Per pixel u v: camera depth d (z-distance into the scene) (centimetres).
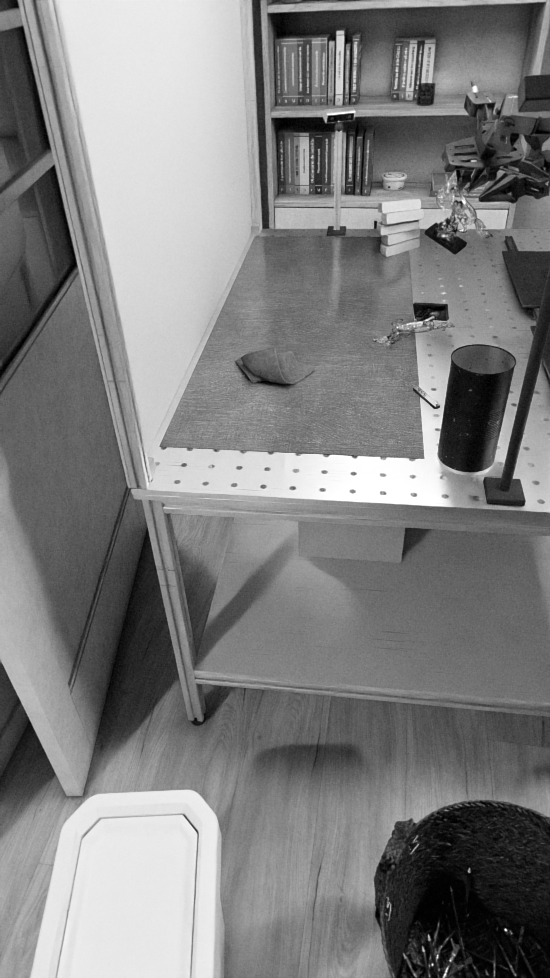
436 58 236.9
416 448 122.0
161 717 167.5
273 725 164.5
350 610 162.3
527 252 189.1
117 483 190.7
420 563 173.6
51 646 135.4
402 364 146.7
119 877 98.4
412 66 230.1
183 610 138.6
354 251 202.7
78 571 155.2
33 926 132.3
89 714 157.8
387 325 162.1
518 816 114.9
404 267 190.9
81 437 159.3
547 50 231.5
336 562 175.2
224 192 177.0
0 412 113.3
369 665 149.6
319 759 157.0
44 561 134.4
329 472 117.6
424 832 114.9
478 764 154.4
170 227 131.0
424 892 126.5
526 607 160.7
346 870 137.9
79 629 155.0
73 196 85.6
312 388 140.3
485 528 112.4
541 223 266.8
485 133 121.4
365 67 242.3
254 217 218.7
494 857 120.8
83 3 87.7
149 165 116.8
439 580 168.7
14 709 162.5
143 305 117.7
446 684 144.9
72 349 150.9
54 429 141.5
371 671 148.3
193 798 104.9
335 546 173.5
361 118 252.9
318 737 161.4
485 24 228.4
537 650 150.8
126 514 195.9
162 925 93.3
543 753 155.9
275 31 229.2
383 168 262.5
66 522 147.7
